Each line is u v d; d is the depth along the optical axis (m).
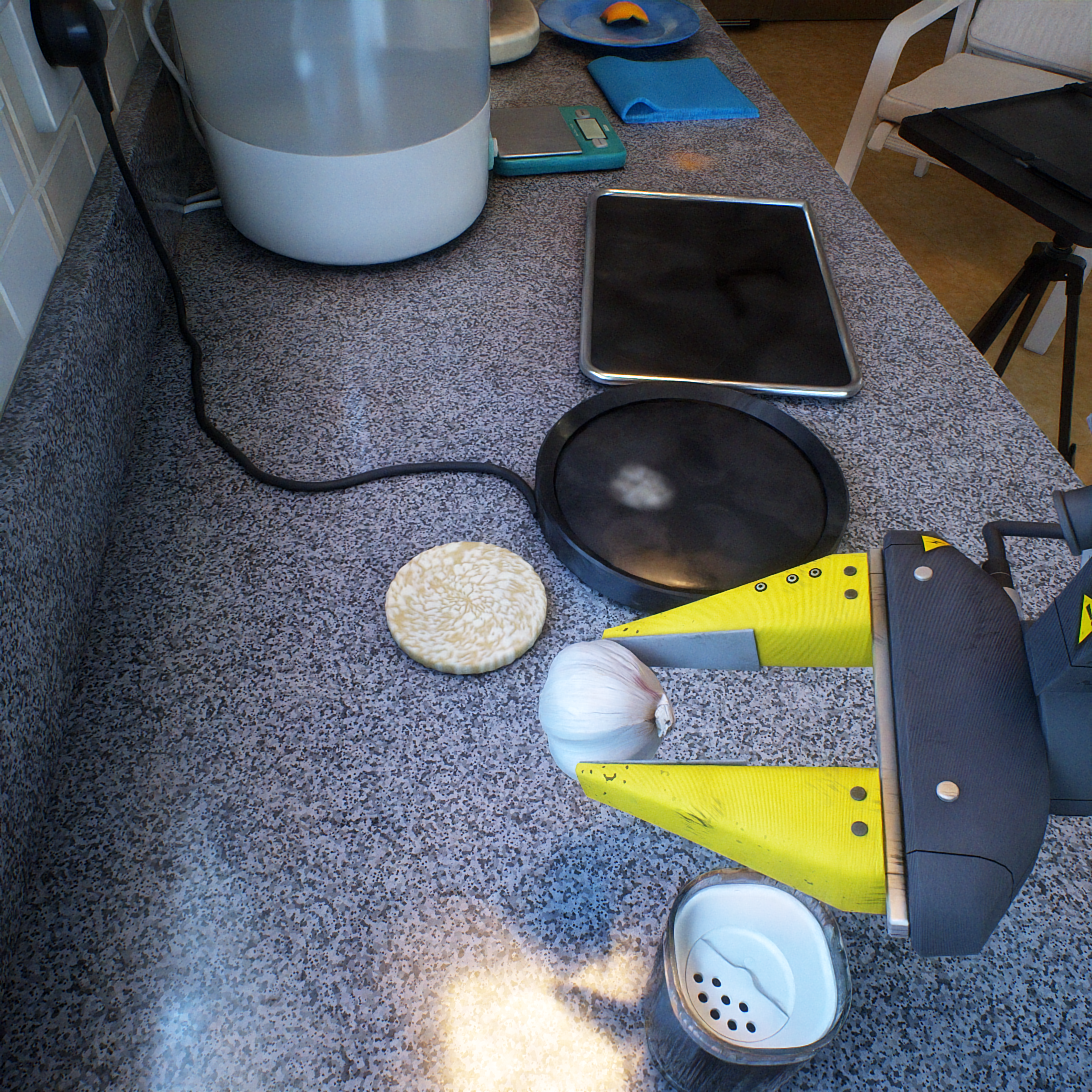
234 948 0.373
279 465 0.570
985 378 0.659
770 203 0.807
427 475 0.568
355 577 0.510
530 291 0.715
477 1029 0.356
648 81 0.991
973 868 0.232
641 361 0.642
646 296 0.699
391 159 0.655
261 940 0.376
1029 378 2.104
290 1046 0.350
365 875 0.396
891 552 0.313
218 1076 0.342
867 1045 0.357
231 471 0.564
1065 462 0.599
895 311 0.714
